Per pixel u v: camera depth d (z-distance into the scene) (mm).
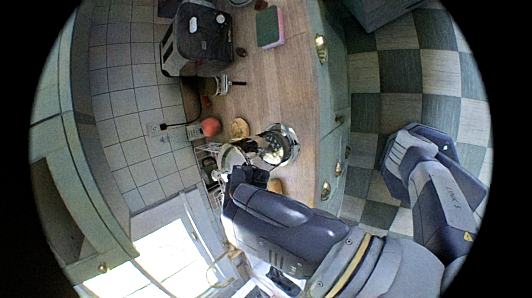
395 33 534
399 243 53
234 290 1056
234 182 115
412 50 503
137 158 500
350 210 1161
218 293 893
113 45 332
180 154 654
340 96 600
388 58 637
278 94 340
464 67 266
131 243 262
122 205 405
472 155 343
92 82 309
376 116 826
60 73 105
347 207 1177
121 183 449
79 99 219
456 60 296
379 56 674
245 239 100
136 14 352
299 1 215
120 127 432
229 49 365
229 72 439
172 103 591
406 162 174
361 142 956
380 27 583
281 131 349
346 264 55
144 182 528
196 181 735
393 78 663
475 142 315
